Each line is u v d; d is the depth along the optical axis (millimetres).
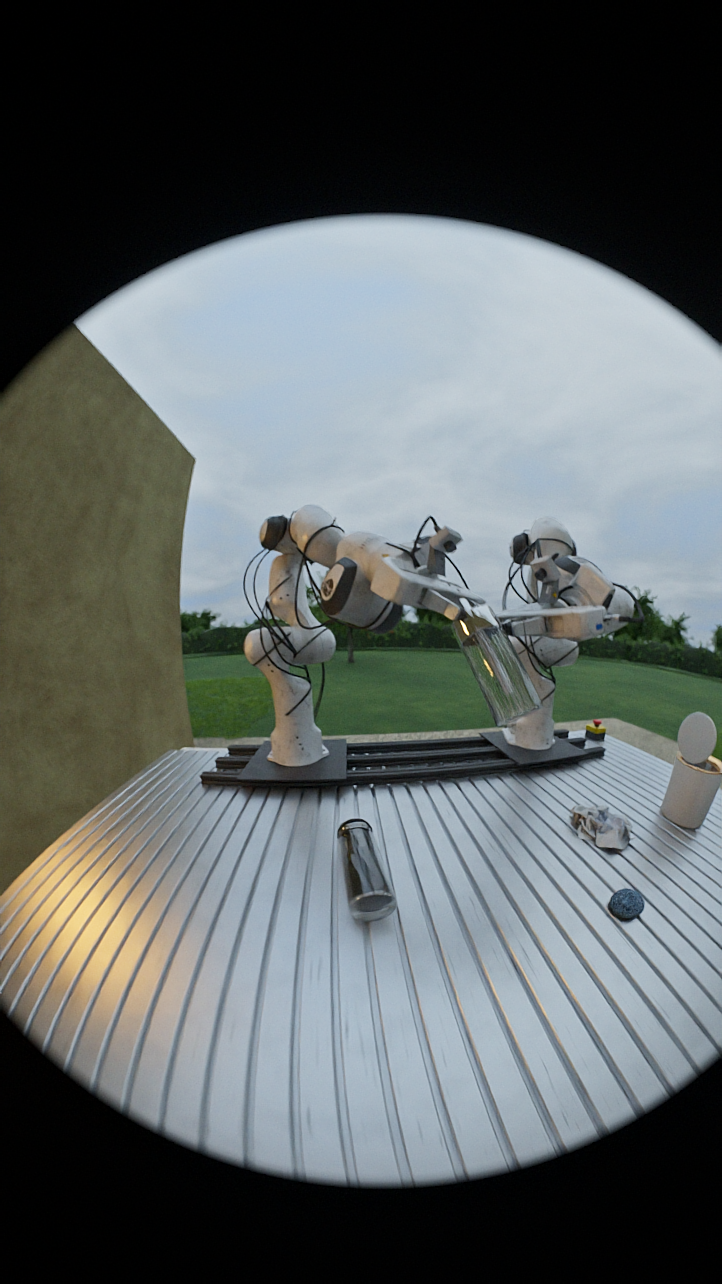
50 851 275
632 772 697
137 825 462
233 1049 113
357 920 333
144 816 500
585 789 648
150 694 1589
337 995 219
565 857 421
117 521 995
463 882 402
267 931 297
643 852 371
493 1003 194
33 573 516
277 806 624
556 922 292
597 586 318
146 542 1335
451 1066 115
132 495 1042
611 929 242
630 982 149
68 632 816
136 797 567
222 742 2998
